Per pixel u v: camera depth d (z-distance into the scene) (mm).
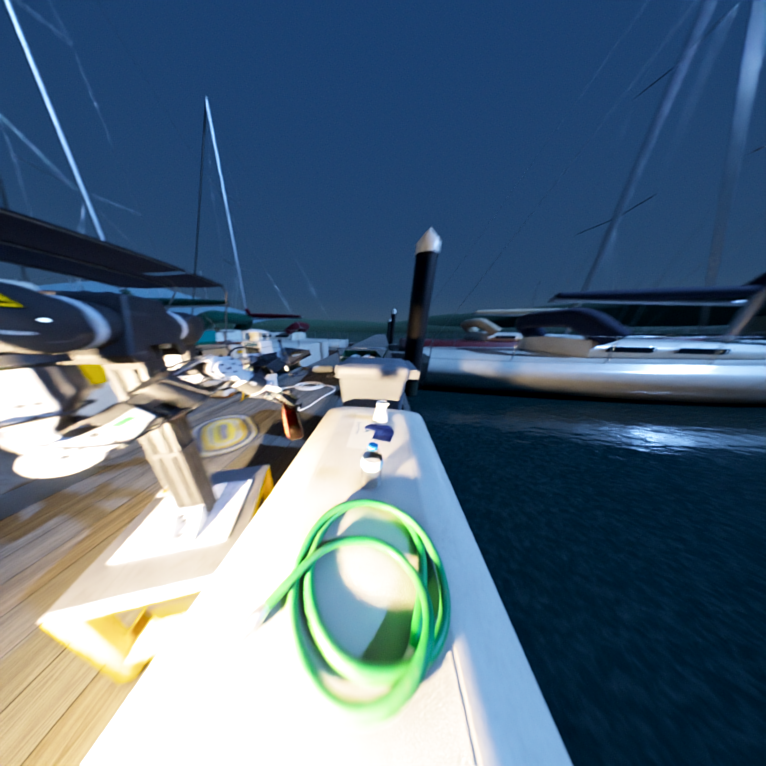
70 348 245
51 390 228
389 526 411
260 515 463
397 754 190
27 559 737
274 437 1590
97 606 369
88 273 2468
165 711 212
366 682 217
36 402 220
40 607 611
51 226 1391
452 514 461
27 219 1299
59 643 543
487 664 245
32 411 219
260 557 355
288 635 258
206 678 230
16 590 650
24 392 214
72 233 1485
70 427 274
